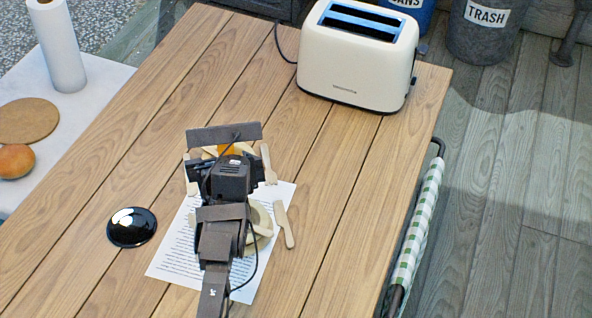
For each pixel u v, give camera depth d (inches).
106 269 46.95
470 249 90.11
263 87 61.12
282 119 58.27
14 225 49.17
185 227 49.68
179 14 124.79
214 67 62.80
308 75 58.76
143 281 46.34
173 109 58.56
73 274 46.49
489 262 88.79
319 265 47.92
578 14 111.98
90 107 68.32
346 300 45.99
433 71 63.80
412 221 55.10
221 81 61.45
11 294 45.19
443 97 61.26
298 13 123.23
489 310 83.72
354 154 55.71
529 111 110.11
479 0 107.67
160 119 57.62
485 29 111.36
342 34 55.04
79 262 47.19
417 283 86.00
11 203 59.28
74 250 47.87
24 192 60.21
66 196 51.28
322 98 59.97
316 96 60.10
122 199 51.31
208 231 37.90
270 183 52.71
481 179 99.08
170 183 52.64
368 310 45.52
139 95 59.64
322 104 59.85
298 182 53.29
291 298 45.91
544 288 86.32
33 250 47.72
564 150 104.10
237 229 38.04
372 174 54.23
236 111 58.73
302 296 46.05
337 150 55.94
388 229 50.41
